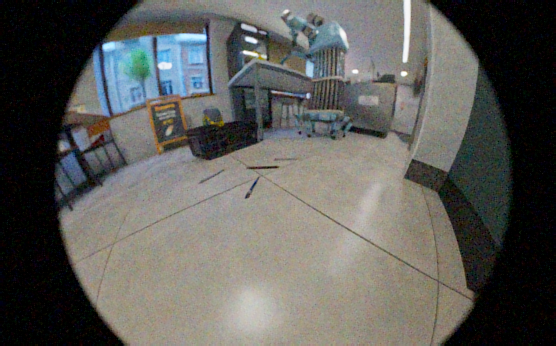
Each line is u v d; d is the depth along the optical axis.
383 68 2.667
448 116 0.164
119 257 0.098
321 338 0.066
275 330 0.078
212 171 0.484
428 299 0.056
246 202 0.297
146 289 0.080
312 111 1.115
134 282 0.078
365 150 0.744
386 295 0.091
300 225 0.229
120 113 0.685
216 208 0.275
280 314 0.096
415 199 0.256
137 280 0.083
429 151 0.264
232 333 0.070
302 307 0.103
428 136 0.251
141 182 0.420
